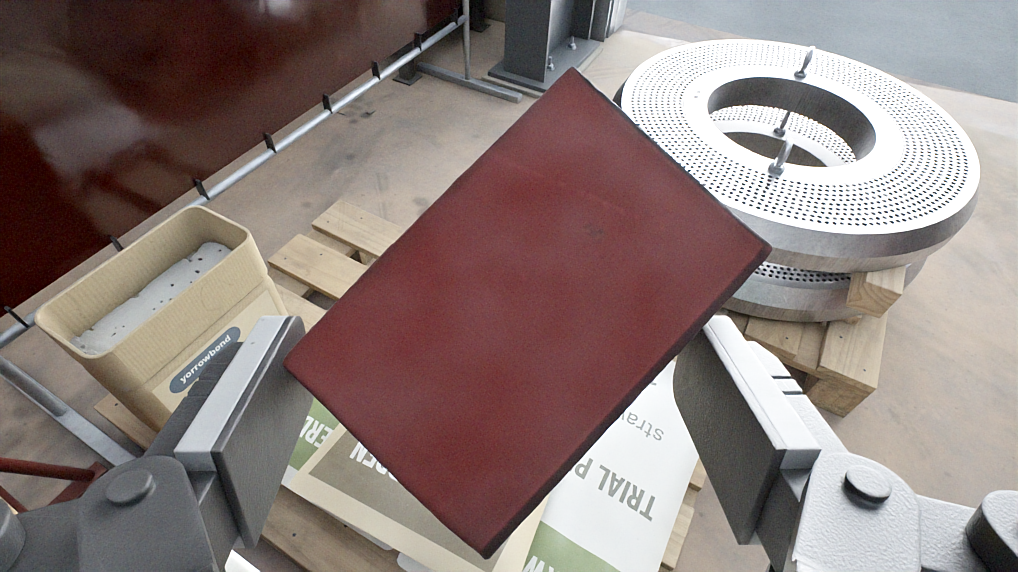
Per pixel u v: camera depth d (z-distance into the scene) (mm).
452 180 1855
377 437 91
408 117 2100
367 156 1936
